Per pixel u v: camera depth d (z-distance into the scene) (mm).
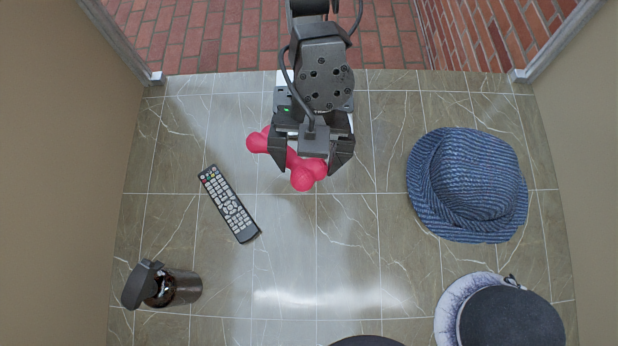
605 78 517
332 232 680
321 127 371
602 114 534
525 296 479
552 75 688
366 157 733
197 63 1848
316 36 324
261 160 742
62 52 510
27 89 435
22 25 409
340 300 634
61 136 523
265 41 1875
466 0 1296
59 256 507
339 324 618
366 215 689
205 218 702
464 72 799
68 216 540
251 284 652
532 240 649
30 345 410
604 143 532
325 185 715
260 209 704
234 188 722
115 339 618
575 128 619
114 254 682
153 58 1882
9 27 385
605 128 528
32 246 444
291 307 633
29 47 430
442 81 792
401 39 1841
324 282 647
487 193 567
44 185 480
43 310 451
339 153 439
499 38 1076
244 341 614
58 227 511
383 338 600
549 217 663
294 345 608
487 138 575
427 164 667
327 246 671
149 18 2008
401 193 701
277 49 1851
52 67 489
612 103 505
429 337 599
